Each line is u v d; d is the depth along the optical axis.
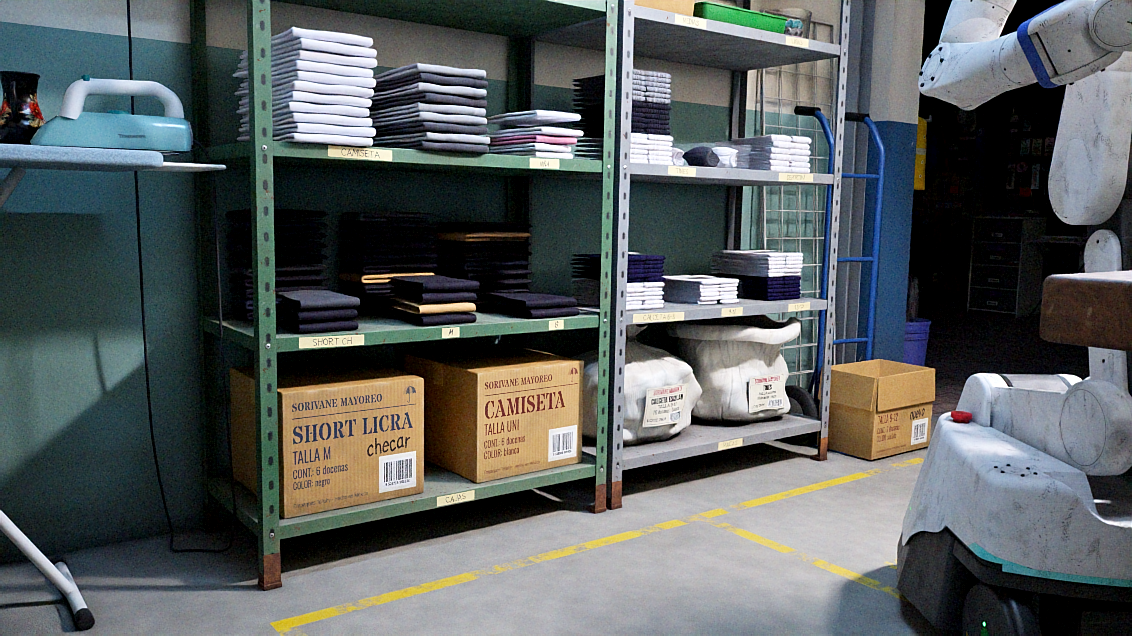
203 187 2.127
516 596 1.857
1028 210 7.352
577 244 2.814
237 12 2.145
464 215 2.565
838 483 2.679
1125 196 1.479
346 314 1.936
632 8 2.274
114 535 2.102
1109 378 1.488
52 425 2.003
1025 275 7.258
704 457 2.939
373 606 1.799
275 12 2.197
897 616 1.796
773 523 2.324
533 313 2.210
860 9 3.328
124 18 2.005
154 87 1.803
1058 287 0.399
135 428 2.106
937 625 1.612
